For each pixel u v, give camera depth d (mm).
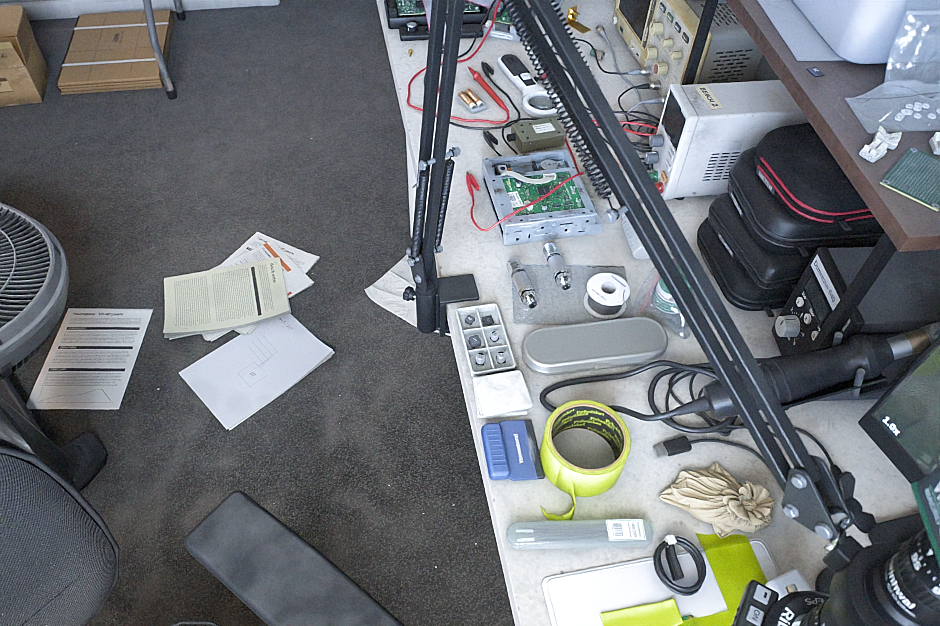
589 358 819
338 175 2165
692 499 720
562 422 762
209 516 788
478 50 1269
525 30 499
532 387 817
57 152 2191
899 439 685
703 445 776
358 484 1527
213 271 1887
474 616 1362
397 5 1320
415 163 1068
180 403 1639
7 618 761
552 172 1002
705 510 714
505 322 876
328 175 2164
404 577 1405
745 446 773
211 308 1806
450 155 710
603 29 1308
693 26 1054
